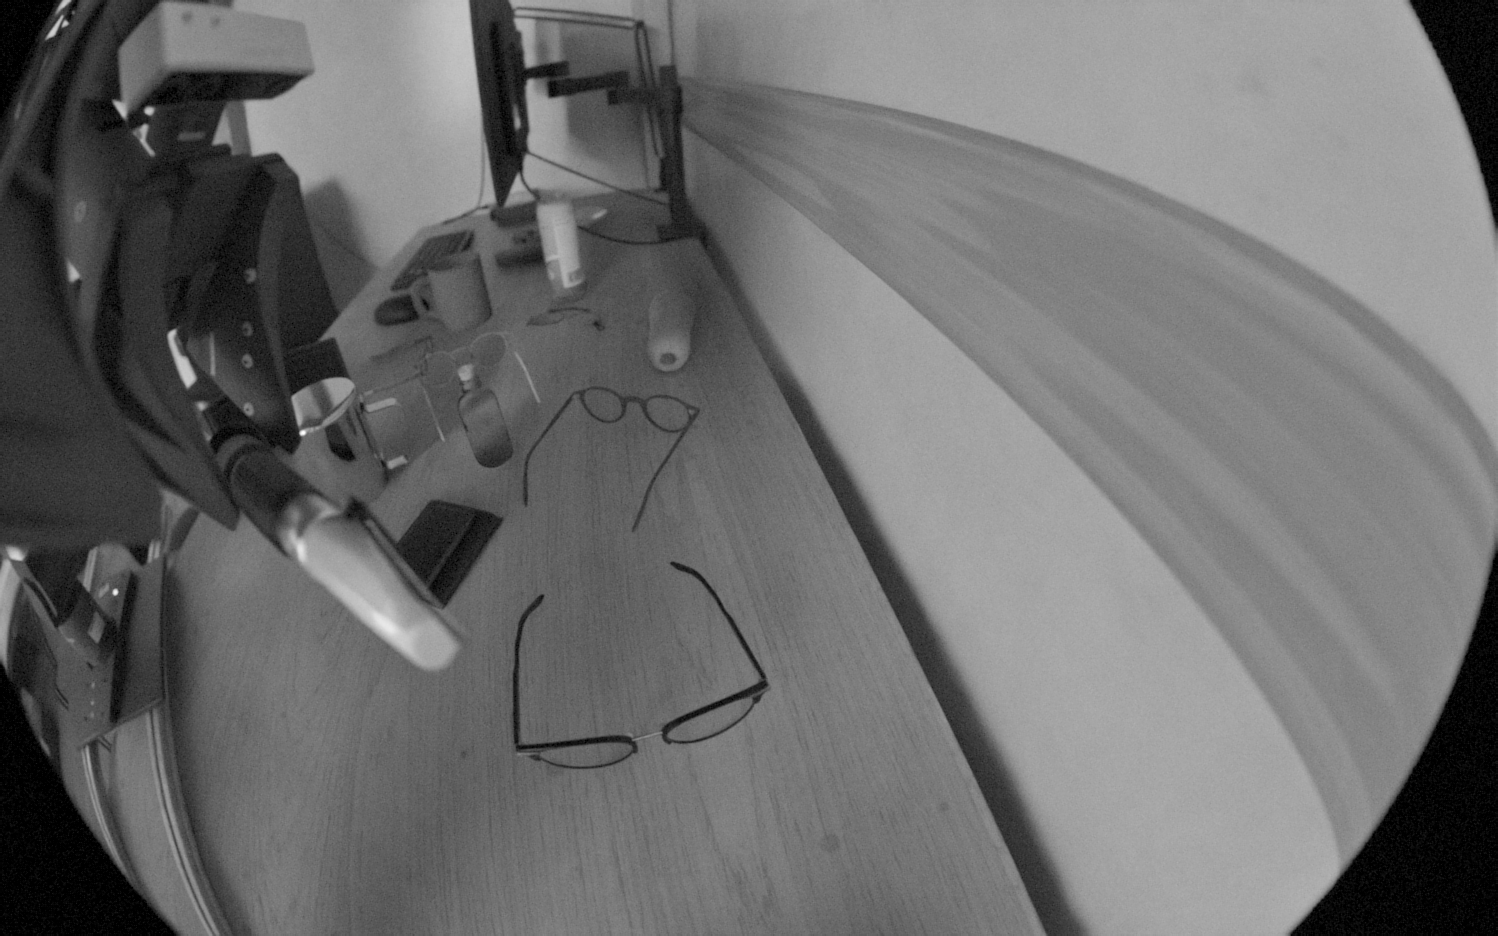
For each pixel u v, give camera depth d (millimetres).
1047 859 212
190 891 90
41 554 146
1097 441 151
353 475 427
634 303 791
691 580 387
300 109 1120
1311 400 74
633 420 554
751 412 557
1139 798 155
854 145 292
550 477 485
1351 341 61
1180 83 121
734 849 225
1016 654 266
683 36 1060
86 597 204
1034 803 236
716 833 234
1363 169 64
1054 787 220
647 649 339
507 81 699
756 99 466
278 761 228
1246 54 91
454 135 1308
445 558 386
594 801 248
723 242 980
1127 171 158
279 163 159
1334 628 61
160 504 79
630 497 462
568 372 637
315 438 386
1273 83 85
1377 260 67
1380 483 53
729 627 352
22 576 120
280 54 123
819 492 458
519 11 1169
